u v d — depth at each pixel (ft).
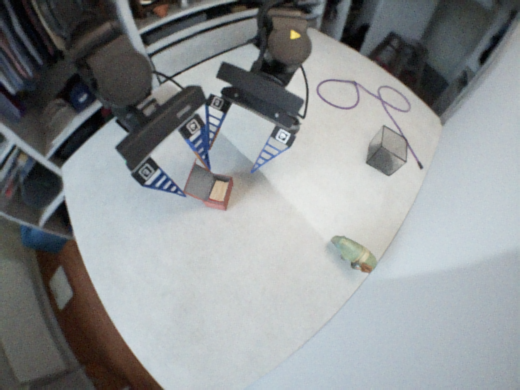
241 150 1.405
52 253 3.479
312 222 1.214
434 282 0.499
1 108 0.794
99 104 2.213
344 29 5.940
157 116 0.594
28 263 2.898
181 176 1.329
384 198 1.276
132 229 1.184
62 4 0.289
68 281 3.258
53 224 2.936
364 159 1.395
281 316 1.006
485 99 0.708
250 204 1.257
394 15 3.966
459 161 0.859
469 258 0.386
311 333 0.959
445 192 0.857
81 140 2.462
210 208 1.245
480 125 0.711
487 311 0.183
